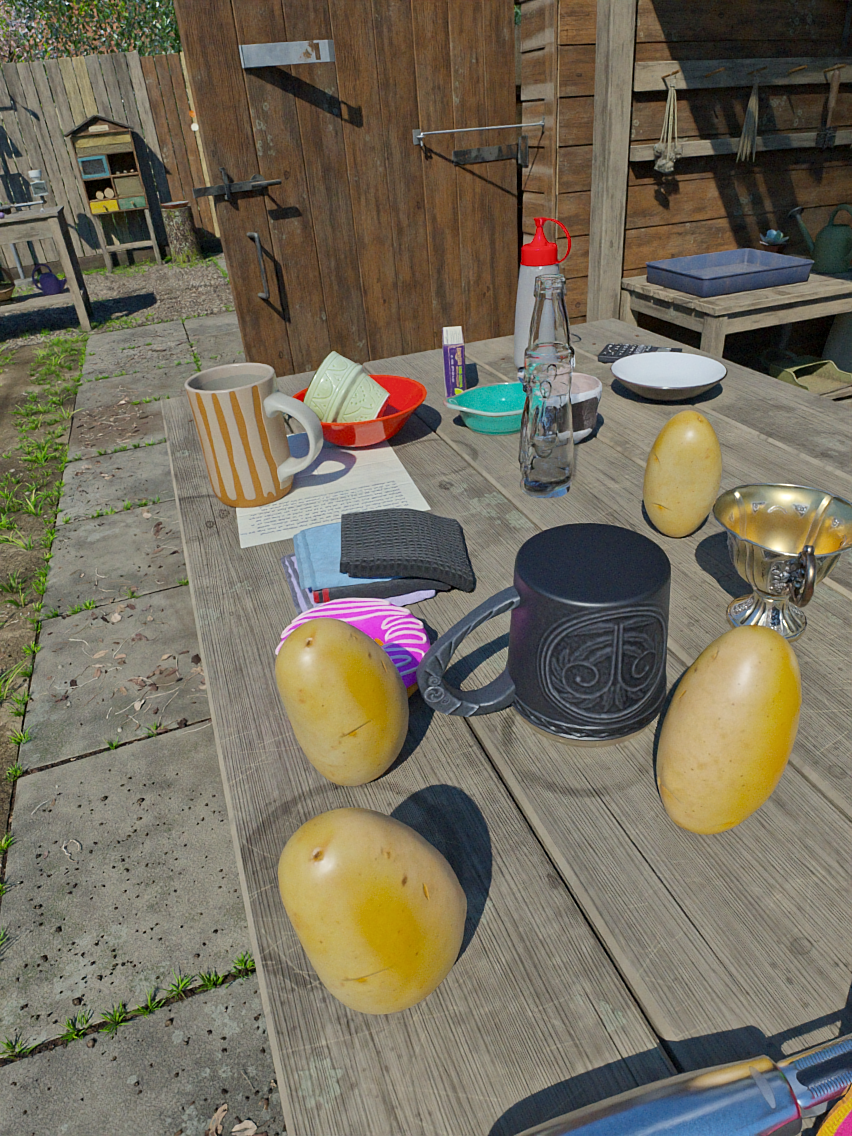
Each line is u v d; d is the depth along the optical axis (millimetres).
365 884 239
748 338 2852
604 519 630
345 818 248
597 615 359
